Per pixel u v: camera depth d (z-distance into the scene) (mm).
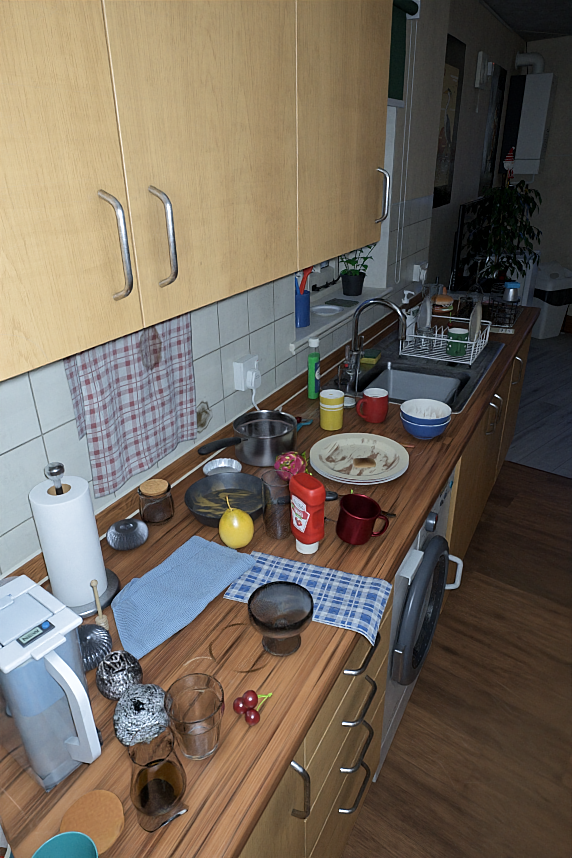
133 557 1217
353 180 1357
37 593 761
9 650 674
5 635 694
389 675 1546
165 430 1308
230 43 867
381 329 2703
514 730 1840
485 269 5032
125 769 796
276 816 892
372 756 1482
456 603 2359
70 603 1065
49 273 664
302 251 1201
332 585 1122
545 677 2022
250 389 1754
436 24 2588
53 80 620
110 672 876
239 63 895
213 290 951
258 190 1011
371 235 1526
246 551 1229
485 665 2073
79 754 741
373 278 2687
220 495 1424
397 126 2410
